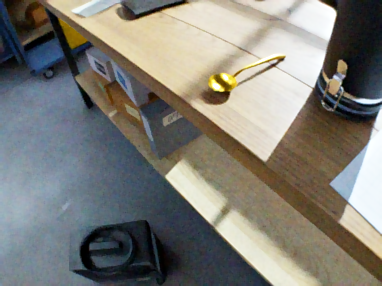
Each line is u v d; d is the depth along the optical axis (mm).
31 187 1368
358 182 268
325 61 317
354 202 254
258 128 328
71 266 810
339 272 751
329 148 302
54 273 1062
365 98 290
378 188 261
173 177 1030
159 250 1055
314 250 810
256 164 313
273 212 912
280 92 368
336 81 295
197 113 359
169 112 939
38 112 1772
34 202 1305
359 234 233
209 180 1012
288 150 304
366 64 257
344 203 256
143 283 1038
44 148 1547
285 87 375
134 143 1148
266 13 538
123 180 1371
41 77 2066
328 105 337
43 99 1863
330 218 252
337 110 329
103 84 1223
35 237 1176
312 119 333
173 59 434
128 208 1268
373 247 222
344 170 280
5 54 2172
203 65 418
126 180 1370
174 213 1241
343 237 249
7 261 1089
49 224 1222
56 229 1205
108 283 1033
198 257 1102
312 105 349
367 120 319
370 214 243
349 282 724
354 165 282
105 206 1280
